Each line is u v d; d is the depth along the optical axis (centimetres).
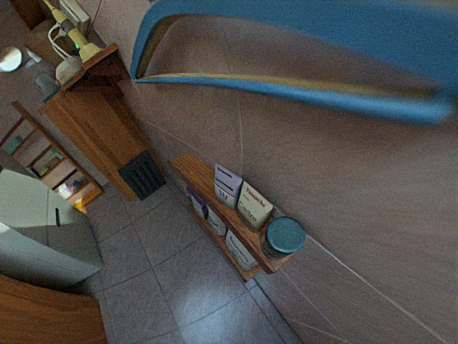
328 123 5.1
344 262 6.1
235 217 22.0
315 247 9.5
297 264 13.5
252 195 15.9
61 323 43.9
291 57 5.3
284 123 9.0
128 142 84.0
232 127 17.6
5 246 51.6
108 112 72.5
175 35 14.3
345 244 5.8
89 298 67.3
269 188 15.7
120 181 97.8
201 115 23.4
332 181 6.2
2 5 47.5
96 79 62.5
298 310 15.0
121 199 116.4
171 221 79.7
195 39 12.3
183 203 81.9
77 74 46.9
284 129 9.4
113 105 71.1
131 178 89.9
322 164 6.7
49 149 110.9
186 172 36.1
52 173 123.5
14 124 94.9
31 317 37.3
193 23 10.6
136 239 85.9
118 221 103.7
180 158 40.3
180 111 29.5
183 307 46.7
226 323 32.6
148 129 65.8
